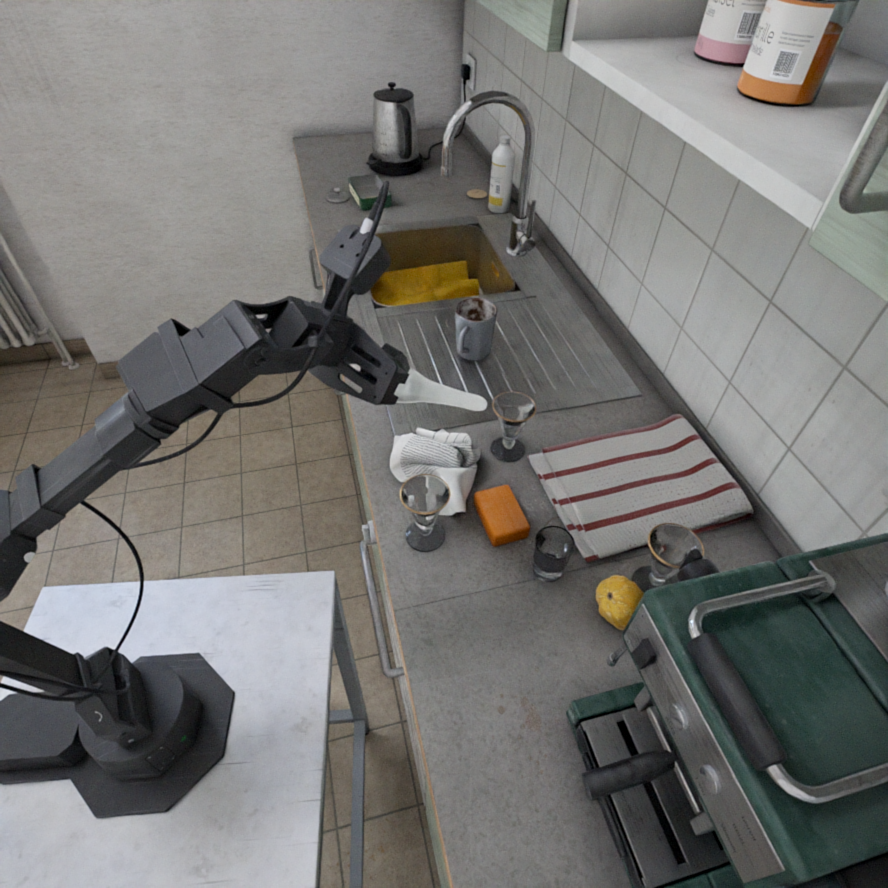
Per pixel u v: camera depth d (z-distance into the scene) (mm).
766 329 834
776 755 370
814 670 442
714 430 985
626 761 517
